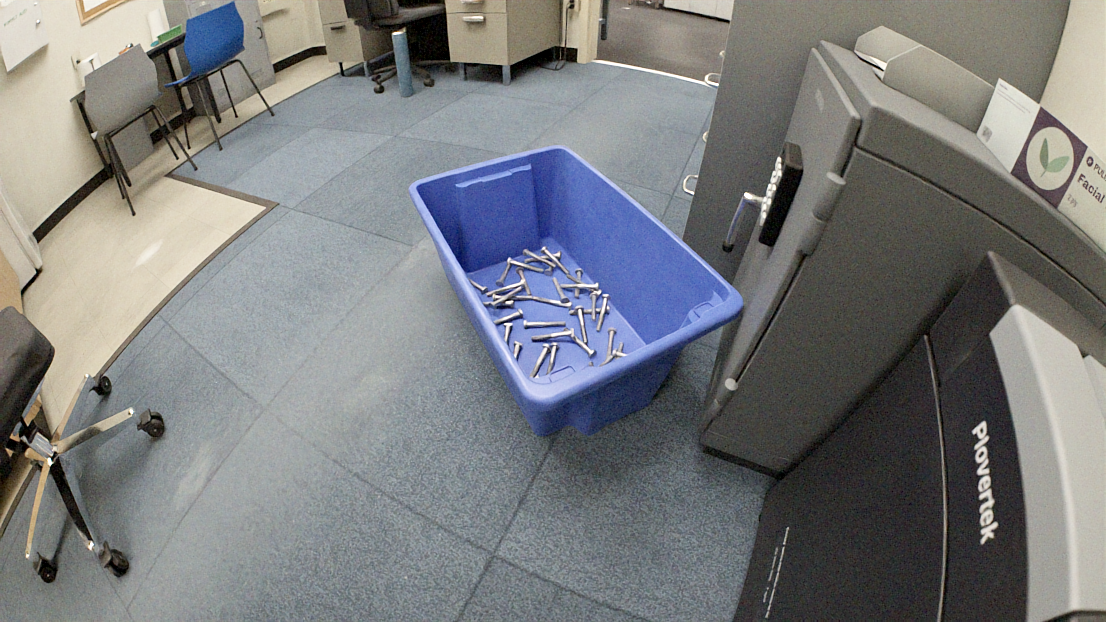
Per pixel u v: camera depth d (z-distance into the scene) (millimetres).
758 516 699
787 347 513
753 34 620
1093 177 160
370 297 1053
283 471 736
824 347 482
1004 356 203
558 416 755
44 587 400
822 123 408
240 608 544
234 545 621
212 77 2117
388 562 643
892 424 357
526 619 593
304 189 1436
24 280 1096
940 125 282
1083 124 239
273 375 886
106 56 1437
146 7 1523
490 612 599
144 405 798
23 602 334
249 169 1607
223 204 1415
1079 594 64
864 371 473
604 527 699
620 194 878
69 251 1318
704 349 958
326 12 2080
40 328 958
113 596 473
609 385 654
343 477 741
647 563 655
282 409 829
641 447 800
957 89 298
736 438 696
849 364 479
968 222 282
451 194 961
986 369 224
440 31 2391
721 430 699
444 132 1710
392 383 886
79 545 516
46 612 360
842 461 445
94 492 615
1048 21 233
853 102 331
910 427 320
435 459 777
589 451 795
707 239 1001
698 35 3647
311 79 2582
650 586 628
